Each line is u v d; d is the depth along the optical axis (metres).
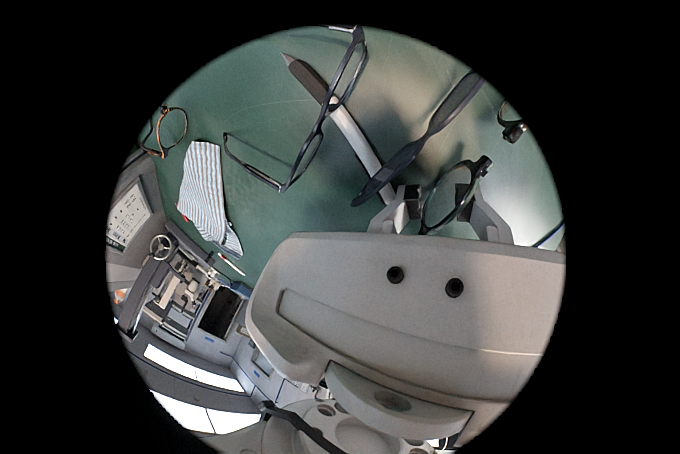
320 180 0.112
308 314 0.065
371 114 0.062
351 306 0.054
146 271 0.293
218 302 5.911
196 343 2.442
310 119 0.073
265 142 0.092
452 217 0.059
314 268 0.074
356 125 0.067
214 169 0.119
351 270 0.062
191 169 0.110
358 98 0.056
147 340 1.123
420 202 0.078
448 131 0.053
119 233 0.117
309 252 0.082
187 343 2.230
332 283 0.064
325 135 0.081
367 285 0.055
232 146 0.097
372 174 0.087
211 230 0.203
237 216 0.186
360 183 0.104
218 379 1.991
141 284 0.263
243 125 0.080
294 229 0.172
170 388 0.718
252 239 0.225
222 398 1.449
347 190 0.113
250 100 0.061
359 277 0.059
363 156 0.078
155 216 0.295
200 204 0.167
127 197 0.103
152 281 0.315
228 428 0.782
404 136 0.067
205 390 1.343
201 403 0.952
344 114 0.061
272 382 2.146
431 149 0.067
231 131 0.084
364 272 0.058
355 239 0.070
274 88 0.055
